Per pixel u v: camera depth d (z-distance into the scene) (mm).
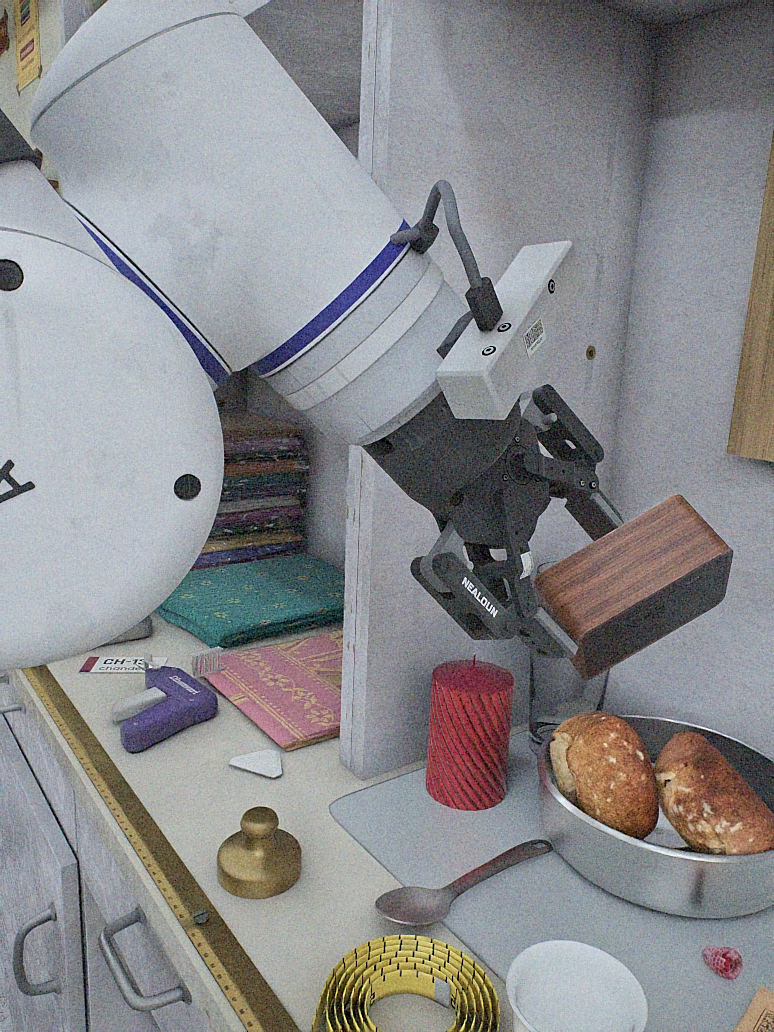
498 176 641
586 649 448
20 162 192
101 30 289
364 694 675
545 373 719
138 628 966
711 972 499
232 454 1200
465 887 555
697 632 743
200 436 182
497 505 407
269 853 561
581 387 751
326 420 374
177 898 541
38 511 173
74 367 169
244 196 314
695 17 685
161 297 312
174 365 177
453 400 321
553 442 467
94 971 873
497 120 629
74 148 312
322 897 550
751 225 663
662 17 688
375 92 581
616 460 798
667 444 749
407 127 583
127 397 173
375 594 657
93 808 653
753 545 690
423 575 396
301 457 1309
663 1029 456
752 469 683
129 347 171
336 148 337
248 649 938
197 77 301
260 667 887
